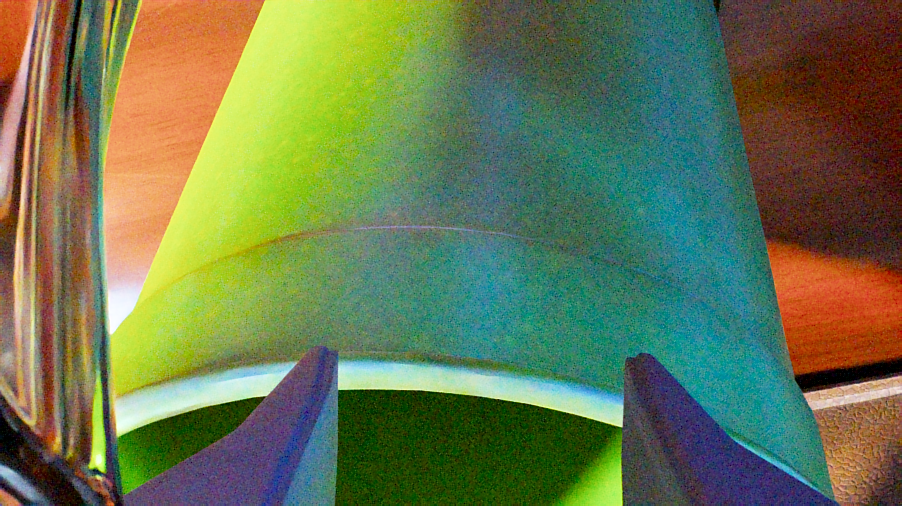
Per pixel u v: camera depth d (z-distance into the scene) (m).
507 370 0.222
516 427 0.336
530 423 0.336
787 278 0.383
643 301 0.244
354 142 0.262
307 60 0.281
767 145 0.355
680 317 0.246
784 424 0.249
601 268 0.245
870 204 0.364
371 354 0.224
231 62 0.351
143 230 0.390
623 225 0.255
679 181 0.269
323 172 0.259
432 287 0.237
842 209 0.366
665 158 0.270
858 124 0.348
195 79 0.355
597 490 0.326
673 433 0.181
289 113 0.273
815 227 0.371
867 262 0.377
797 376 0.407
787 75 0.341
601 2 0.287
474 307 0.235
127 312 0.411
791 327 0.395
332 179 0.257
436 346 0.230
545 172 0.257
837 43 0.334
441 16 0.278
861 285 0.383
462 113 0.263
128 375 0.247
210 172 0.279
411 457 0.334
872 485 0.362
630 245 0.253
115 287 0.405
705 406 0.237
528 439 0.335
